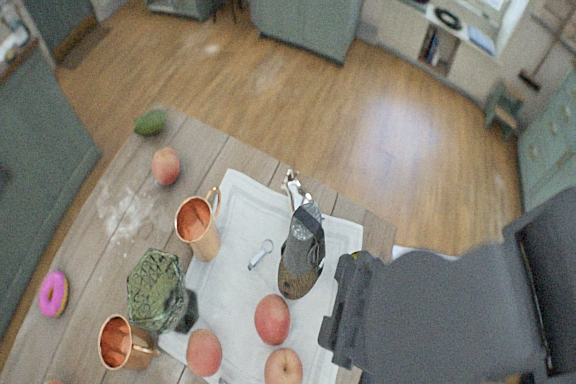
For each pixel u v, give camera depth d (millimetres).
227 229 591
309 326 514
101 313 489
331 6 1743
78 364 435
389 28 2152
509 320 61
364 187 1634
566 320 75
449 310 79
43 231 1289
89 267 530
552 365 84
